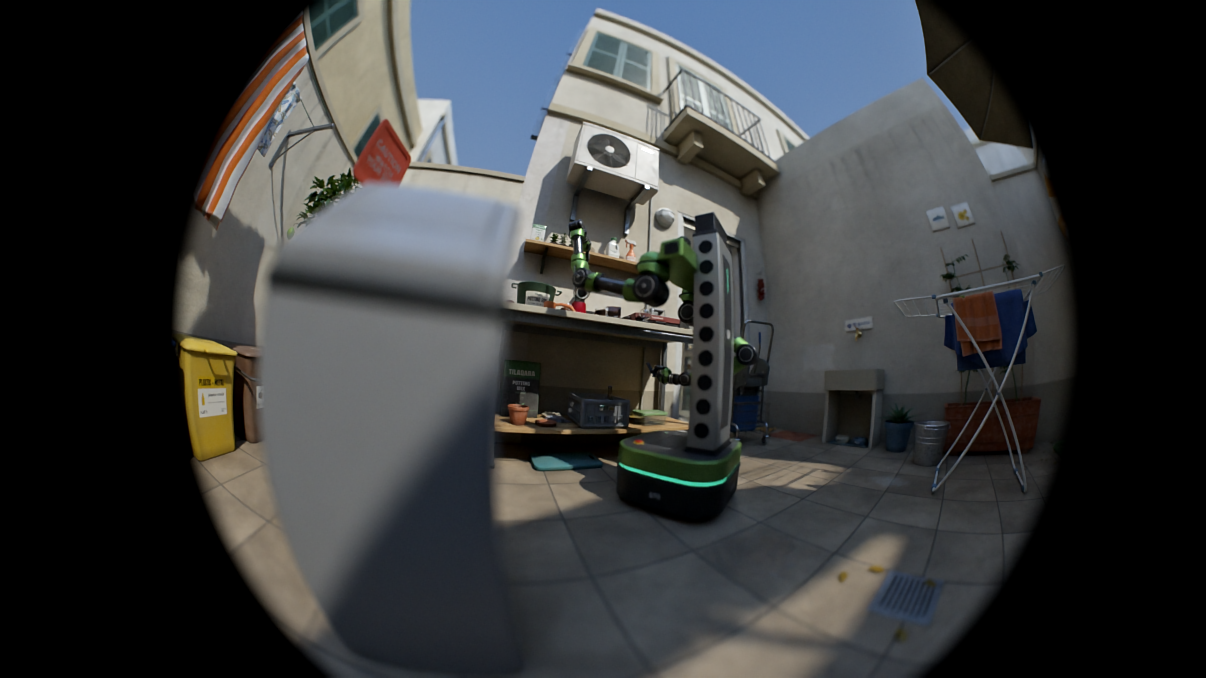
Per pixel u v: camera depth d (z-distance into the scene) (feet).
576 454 5.099
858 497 2.620
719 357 3.212
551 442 5.994
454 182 5.512
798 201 8.446
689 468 2.804
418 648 0.410
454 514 0.718
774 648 0.762
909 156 4.029
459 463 0.764
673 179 8.523
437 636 0.500
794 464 4.628
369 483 0.577
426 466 0.703
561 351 6.355
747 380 6.436
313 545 0.336
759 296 9.427
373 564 0.485
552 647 0.896
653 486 3.001
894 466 3.275
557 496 3.299
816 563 1.567
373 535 0.529
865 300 6.108
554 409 6.126
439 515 0.689
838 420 6.492
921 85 2.411
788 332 8.772
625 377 6.977
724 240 3.722
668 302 7.794
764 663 0.657
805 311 8.171
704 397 3.234
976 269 2.689
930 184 3.619
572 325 4.809
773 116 13.952
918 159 3.760
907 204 4.517
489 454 0.836
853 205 6.323
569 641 0.976
